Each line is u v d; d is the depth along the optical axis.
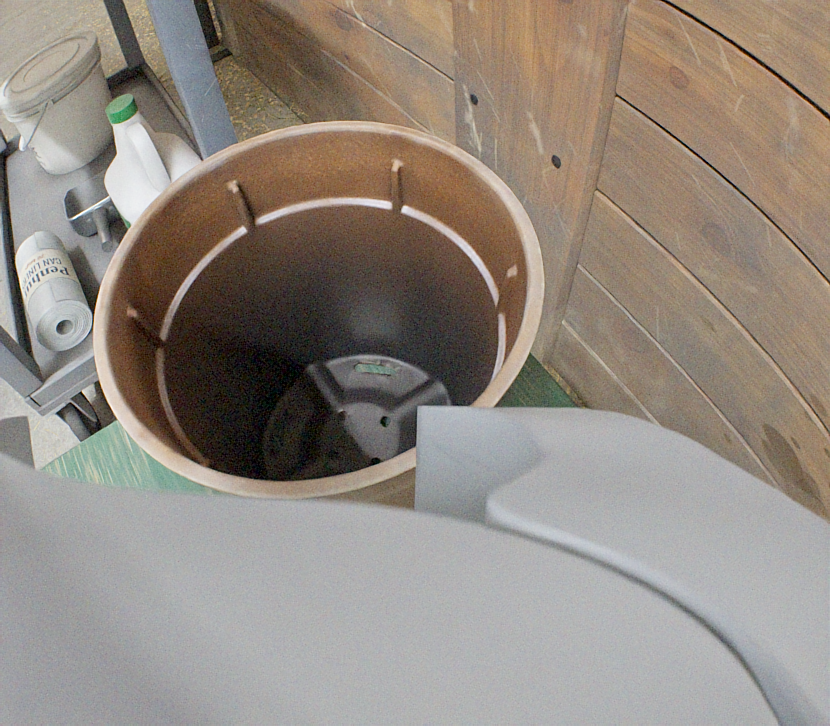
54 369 0.823
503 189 0.211
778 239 0.416
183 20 0.519
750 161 0.401
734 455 0.618
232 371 0.298
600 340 0.784
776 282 0.443
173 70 0.565
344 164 0.254
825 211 0.347
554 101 0.567
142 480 0.333
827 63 0.269
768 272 0.447
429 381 0.347
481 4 0.565
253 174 0.249
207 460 0.181
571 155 0.596
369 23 0.843
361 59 0.947
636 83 0.473
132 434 0.171
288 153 0.247
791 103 0.323
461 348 0.296
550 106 0.578
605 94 0.504
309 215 0.273
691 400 0.656
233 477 0.162
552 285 0.783
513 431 0.063
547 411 0.071
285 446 0.335
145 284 0.227
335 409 0.339
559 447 0.050
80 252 0.948
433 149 0.229
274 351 0.328
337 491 0.158
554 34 0.502
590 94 0.513
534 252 0.195
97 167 1.074
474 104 0.700
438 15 0.678
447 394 0.340
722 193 0.455
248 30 1.394
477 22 0.592
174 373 0.240
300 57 1.188
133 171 0.729
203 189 0.239
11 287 0.897
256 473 0.308
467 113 0.729
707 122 0.423
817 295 0.398
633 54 0.452
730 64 0.358
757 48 0.321
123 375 0.193
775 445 0.534
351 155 0.249
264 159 0.245
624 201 0.590
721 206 0.464
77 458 0.344
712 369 0.591
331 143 0.245
